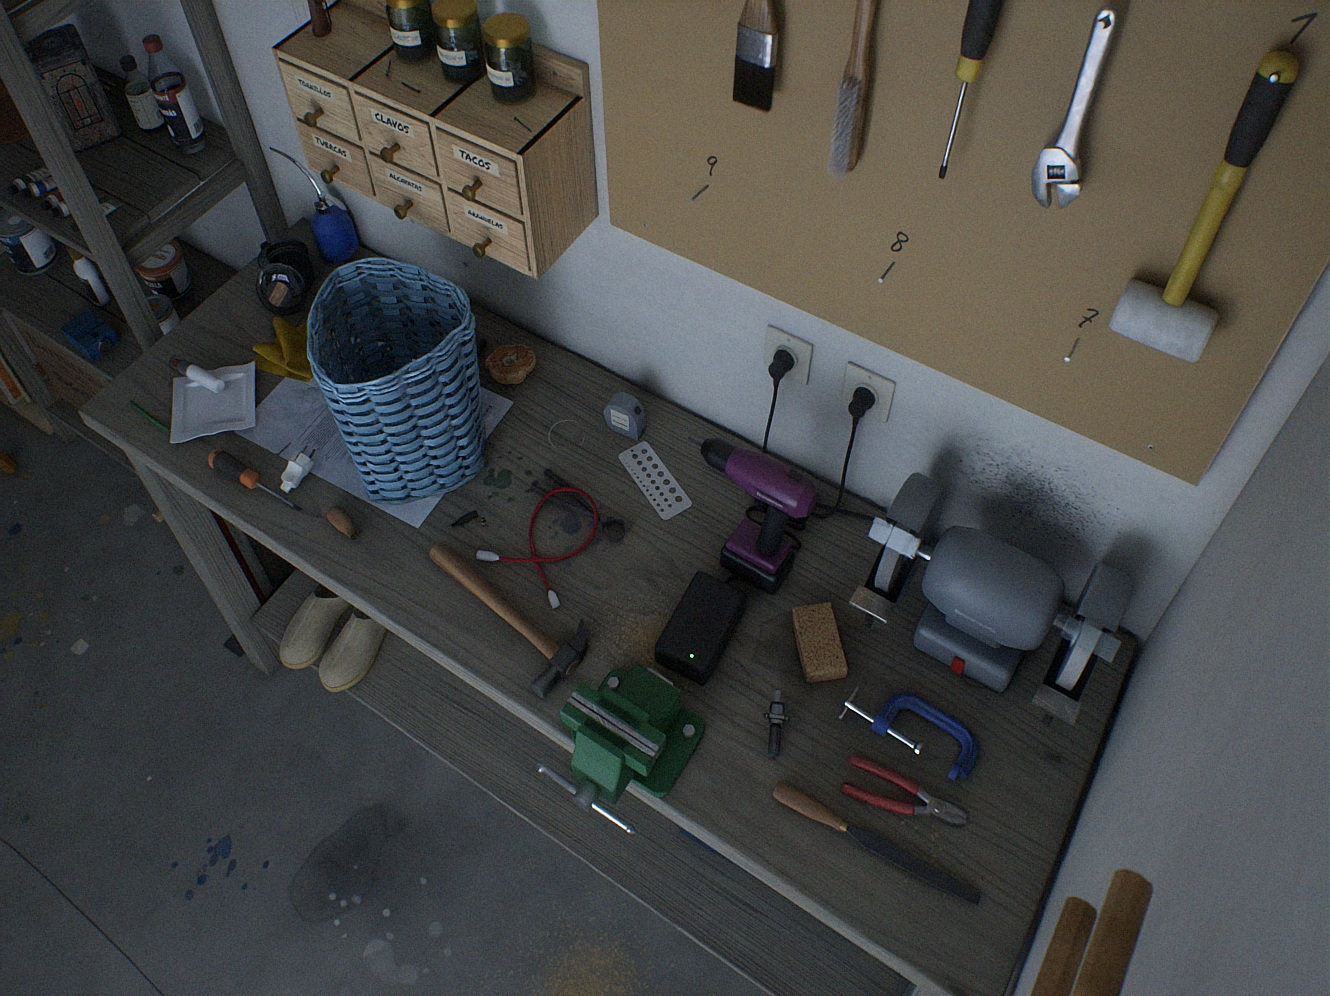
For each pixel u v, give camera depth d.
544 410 1.887
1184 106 1.041
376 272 1.696
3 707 2.567
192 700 2.566
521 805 2.163
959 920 1.367
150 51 1.975
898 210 1.316
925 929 1.362
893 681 1.565
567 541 1.723
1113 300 1.225
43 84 2.026
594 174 1.627
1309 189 1.024
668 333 1.783
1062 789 1.464
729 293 1.634
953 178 1.242
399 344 1.796
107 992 2.184
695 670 1.538
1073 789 1.463
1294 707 0.687
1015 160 1.182
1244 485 1.321
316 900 2.283
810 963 1.974
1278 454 1.177
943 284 1.350
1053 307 1.278
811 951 1.987
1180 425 1.282
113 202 2.040
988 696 1.547
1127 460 1.401
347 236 2.102
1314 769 0.595
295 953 2.221
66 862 2.344
